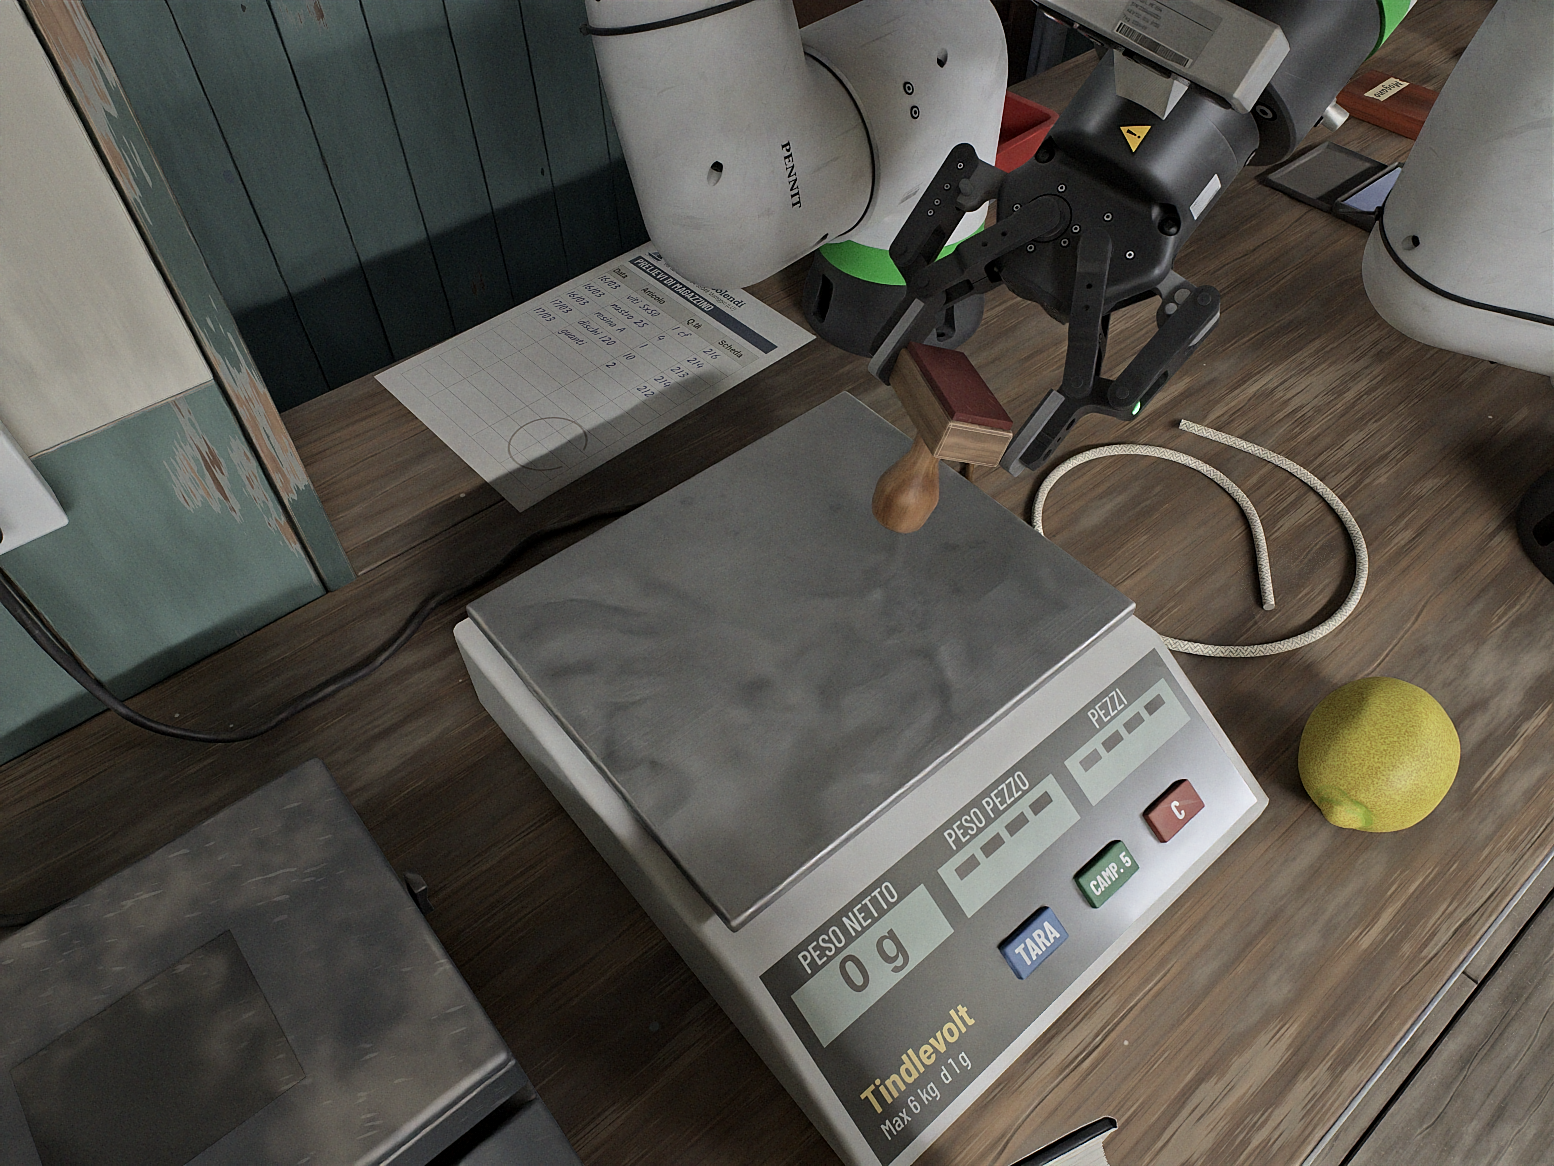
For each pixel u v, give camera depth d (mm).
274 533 670
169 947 410
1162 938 565
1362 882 584
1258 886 583
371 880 427
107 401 555
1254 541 741
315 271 1947
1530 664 677
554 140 2107
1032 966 511
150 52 1583
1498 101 538
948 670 550
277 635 699
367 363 2130
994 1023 503
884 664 553
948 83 716
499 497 779
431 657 687
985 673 549
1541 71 515
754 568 596
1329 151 1084
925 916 504
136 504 599
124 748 645
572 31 1997
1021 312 919
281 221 1854
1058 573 592
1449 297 619
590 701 539
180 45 1603
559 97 2059
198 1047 386
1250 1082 519
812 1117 485
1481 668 676
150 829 610
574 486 786
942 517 620
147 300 538
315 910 419
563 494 781
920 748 520
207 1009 395
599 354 885
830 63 676
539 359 881
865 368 872
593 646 562
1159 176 422
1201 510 766
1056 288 452
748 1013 480
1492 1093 1372
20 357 516
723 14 591
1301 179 1050
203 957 407
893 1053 483
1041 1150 310
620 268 964
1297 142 434
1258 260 966
